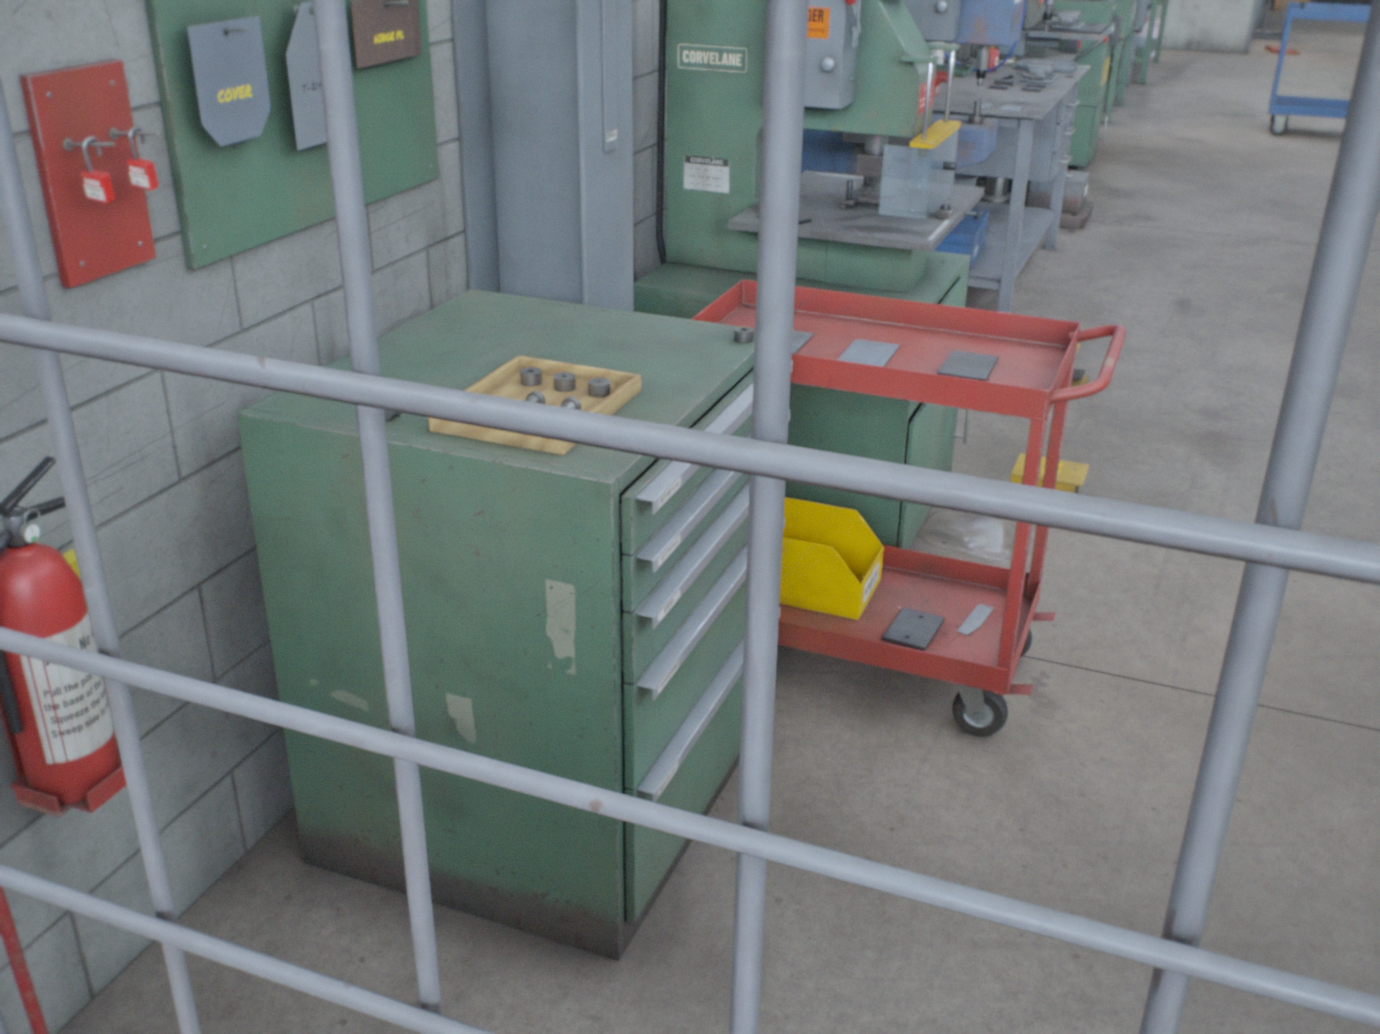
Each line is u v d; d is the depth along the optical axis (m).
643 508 2.063
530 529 2.074
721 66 3.497
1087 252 6.727
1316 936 2.487
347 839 2.548
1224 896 2.579
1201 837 0.140
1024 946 2.454
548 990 2.344
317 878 2.589
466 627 2.209
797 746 2.991
